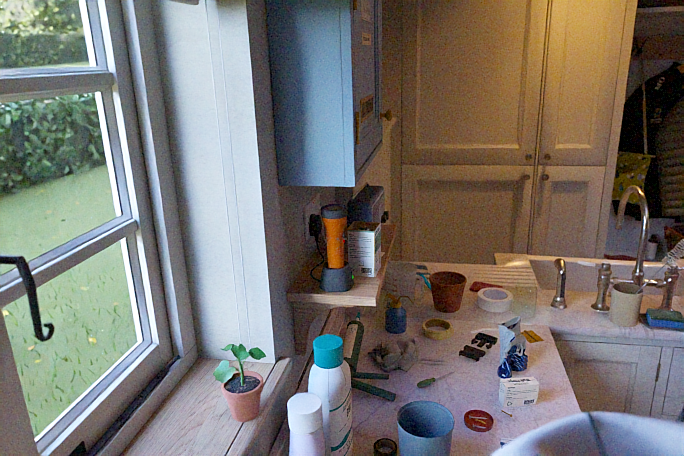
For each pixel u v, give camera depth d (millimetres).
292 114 1010
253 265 1014
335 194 1634
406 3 2530
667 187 3037
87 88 793
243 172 958
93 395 835
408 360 1432
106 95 849
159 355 998
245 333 1066
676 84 2960
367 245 1179
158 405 951
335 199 1639
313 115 1003
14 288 657
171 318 1018
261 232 989
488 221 2801
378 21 1324
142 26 867
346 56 958
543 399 1292
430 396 1317
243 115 924
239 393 876
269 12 958
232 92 915
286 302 1145
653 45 2976
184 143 961
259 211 976
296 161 1037
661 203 3089
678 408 1664
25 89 666
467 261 2892
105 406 838
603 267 1685
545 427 423
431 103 2666
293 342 1210
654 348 1617
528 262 2132
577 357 1672
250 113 921
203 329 1082
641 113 3046
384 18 2569
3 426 610
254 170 953
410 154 2753
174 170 982
